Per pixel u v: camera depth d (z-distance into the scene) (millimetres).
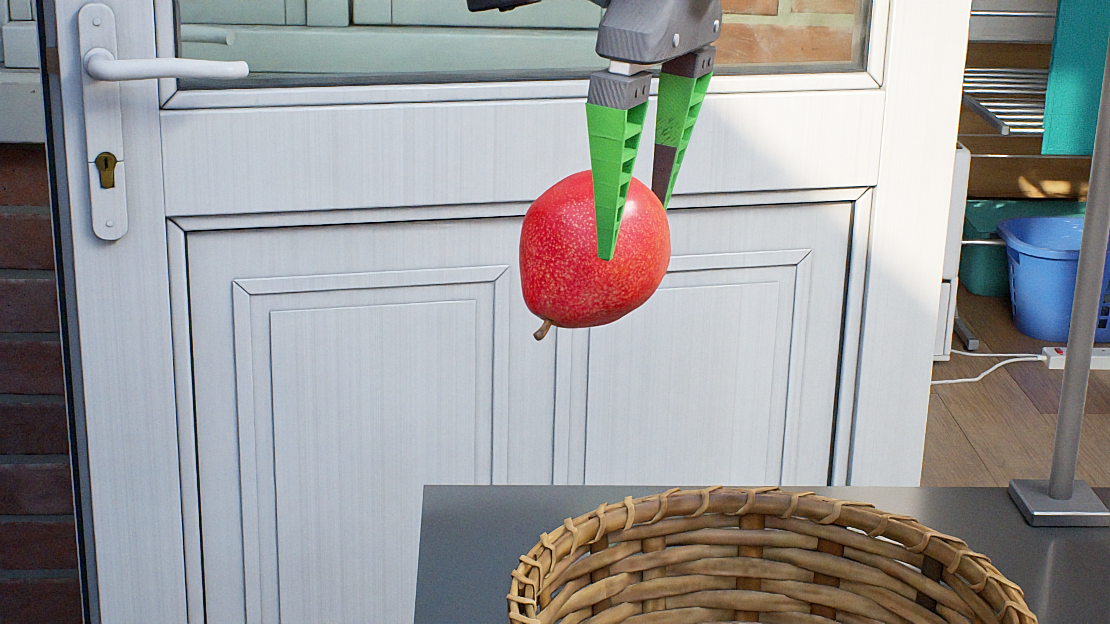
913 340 1826
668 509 911
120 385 1624
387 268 1671
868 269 1788
